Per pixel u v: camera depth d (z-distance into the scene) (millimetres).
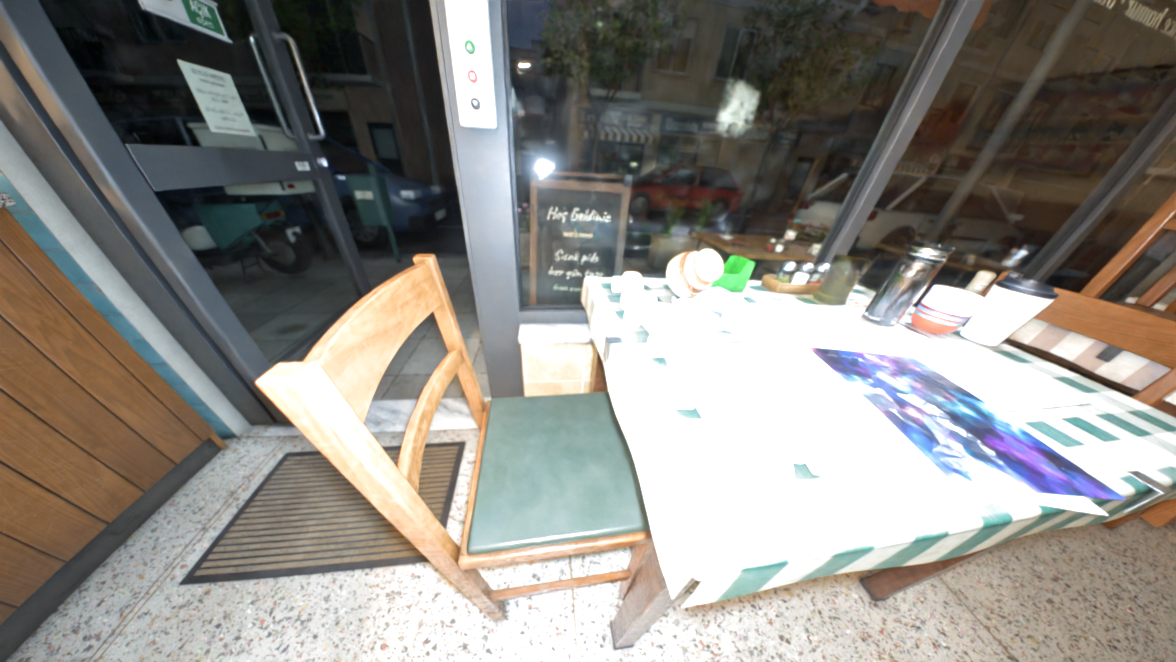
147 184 724
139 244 749
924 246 518
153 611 651
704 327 523
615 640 653
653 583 416
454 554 454
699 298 584
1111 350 616
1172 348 521
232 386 1035
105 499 717
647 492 315
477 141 701
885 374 439
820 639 692
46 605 612
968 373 459
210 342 935
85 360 689
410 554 805
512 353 1093
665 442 308
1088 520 305
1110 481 285
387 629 670
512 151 740
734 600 758
